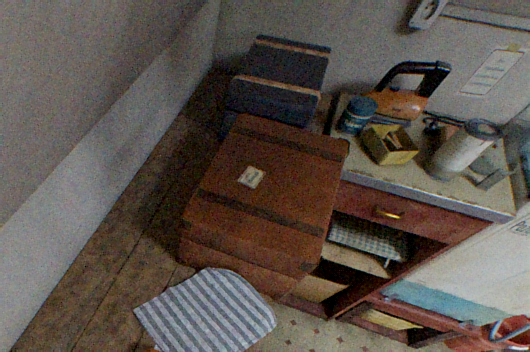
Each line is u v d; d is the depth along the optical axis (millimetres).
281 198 545
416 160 809
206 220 516
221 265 592
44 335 573
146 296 618
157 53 628
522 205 753
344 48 882
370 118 880
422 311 1234
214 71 1048
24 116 239
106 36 284
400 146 773
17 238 462
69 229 594
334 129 868
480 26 744
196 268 644
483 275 968
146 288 627
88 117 448
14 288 503
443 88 871
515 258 874
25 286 530
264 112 732
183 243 581
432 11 743
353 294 1344
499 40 751
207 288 625
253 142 621
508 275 932
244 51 987
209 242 542
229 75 1038
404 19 785
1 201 337
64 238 590
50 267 583
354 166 793
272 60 786
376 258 1143
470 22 745
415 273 1076
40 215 493
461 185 766
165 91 774
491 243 864
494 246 868
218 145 855
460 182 771
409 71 779
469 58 799
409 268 1019
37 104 246
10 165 285
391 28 808
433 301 1163
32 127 270
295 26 883
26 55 182
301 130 643
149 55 559
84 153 542
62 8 182
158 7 384
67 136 410
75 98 327
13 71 180
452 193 751
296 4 842
